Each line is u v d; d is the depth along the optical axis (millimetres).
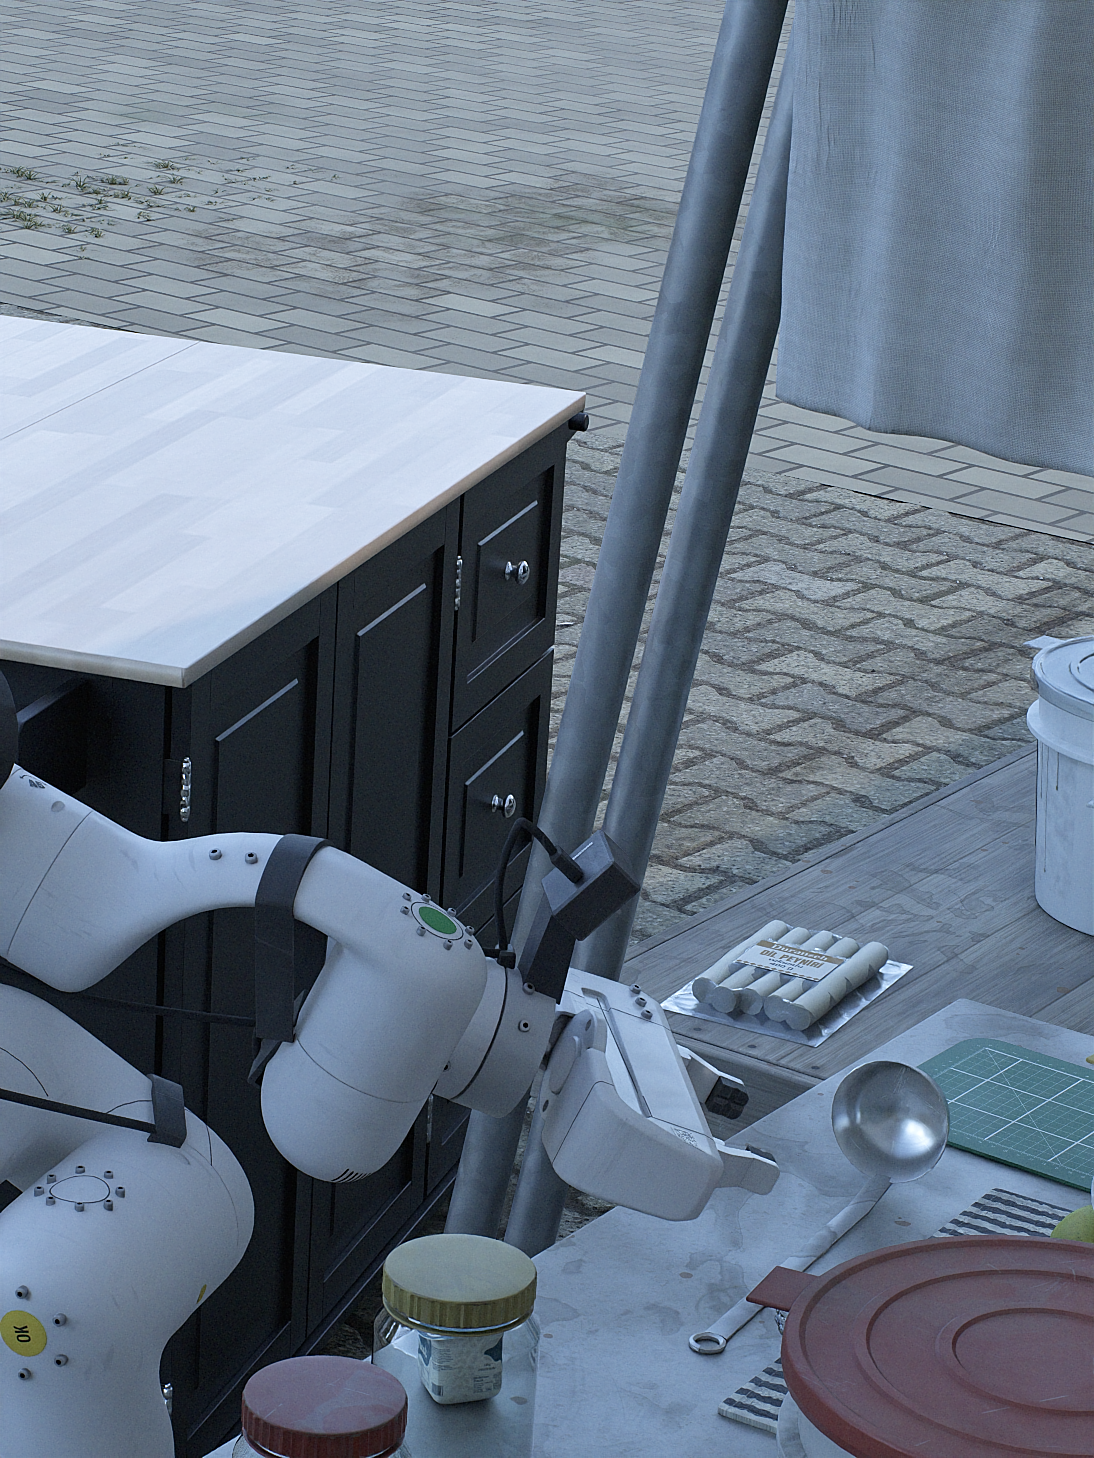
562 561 6825
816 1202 2494
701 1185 1863
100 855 1812
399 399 4053
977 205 2339
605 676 2765
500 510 3956
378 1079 1801
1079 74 2288
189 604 3295
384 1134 1821
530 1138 3038
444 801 3910
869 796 5706
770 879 3578
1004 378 2357
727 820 5567
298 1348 3718
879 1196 2496
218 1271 1785
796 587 6753
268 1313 3633
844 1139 2528
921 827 3738
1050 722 3468
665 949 3390
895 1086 2535
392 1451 1897
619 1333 2303
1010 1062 2726
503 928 1913
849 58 2375
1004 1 2314
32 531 3484
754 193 2714
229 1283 3503
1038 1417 1743
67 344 4207
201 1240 1762
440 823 3895
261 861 1796
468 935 1815
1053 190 2310
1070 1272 1883
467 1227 2961
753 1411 2211
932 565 6949
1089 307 2334
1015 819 3777
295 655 3424
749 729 5972
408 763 3779
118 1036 3282
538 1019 1901
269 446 3830
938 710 6124
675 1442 2179
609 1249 2410
